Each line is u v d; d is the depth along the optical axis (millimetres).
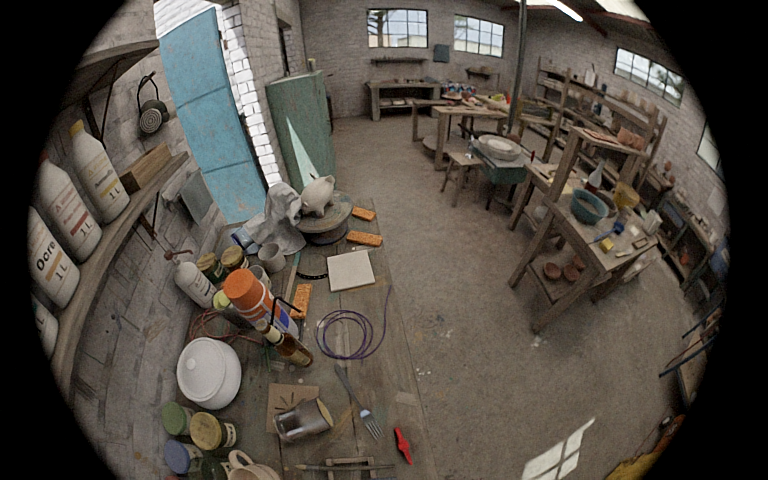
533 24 2827
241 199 1952
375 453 355
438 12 3027
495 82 4301
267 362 492
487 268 1706
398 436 372
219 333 551
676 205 1140
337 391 458
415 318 1470
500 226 2026
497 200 1986
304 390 456
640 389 715
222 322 577
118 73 177
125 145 324
